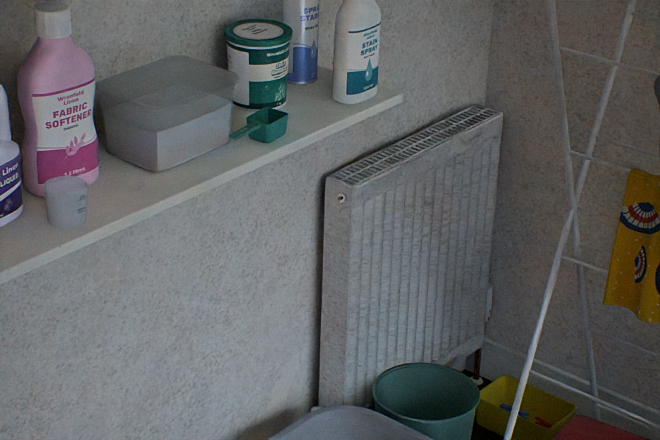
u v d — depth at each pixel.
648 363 3.291
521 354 3.502
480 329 3.437
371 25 2.528
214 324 2.830
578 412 3.444
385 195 2.971
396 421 2.960
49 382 2.532
